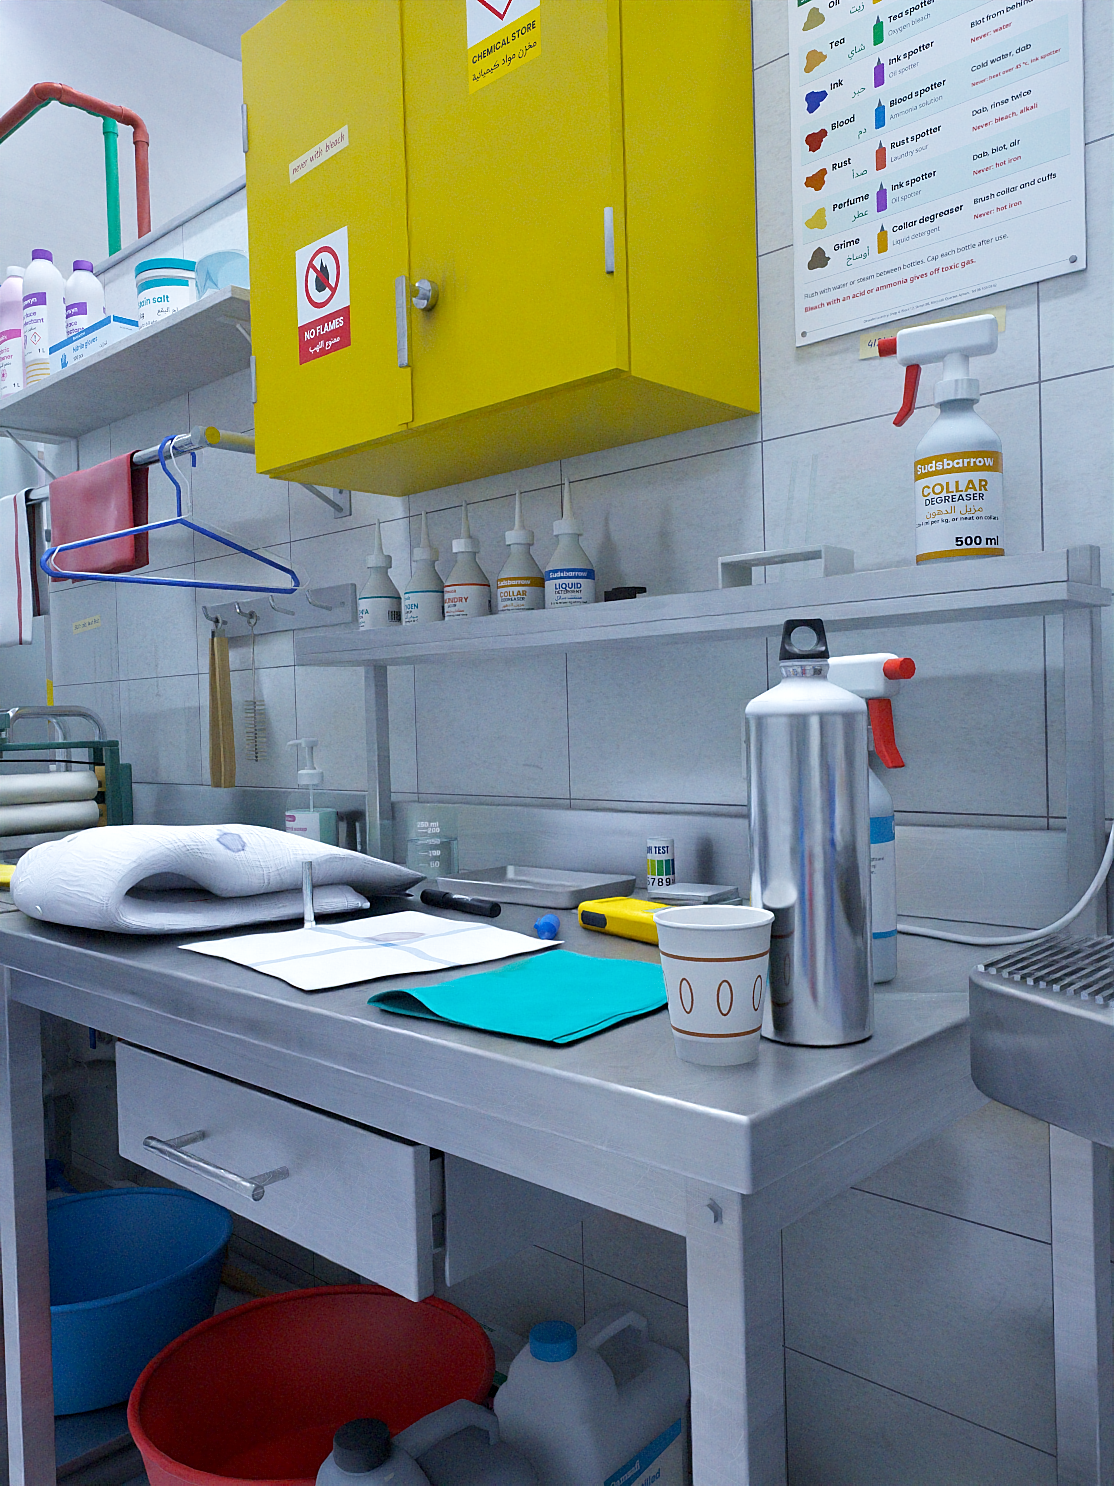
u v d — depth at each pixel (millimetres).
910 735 1183
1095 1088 614
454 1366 1429
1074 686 1014
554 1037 737
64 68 4282
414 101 1300
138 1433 1211
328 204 1413
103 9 4391
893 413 1184
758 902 738
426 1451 1074
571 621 1275
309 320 1447
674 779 1389
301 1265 1959
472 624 1383
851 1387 1255
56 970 1148
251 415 1975
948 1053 760
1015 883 1083
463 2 1242
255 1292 1876
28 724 2502
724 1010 683
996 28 1097
